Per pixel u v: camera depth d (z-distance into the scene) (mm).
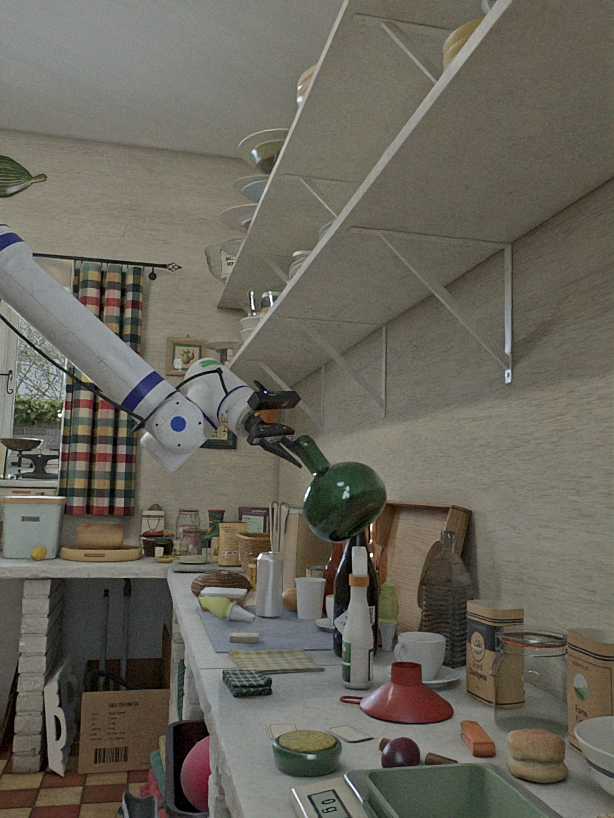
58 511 3089
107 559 2991
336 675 1279
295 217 2437
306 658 1369
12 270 1375
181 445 1374
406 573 1727
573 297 1188
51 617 2924
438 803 566
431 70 1409
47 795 2558
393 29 1401
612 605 1051
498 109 911
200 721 1957
